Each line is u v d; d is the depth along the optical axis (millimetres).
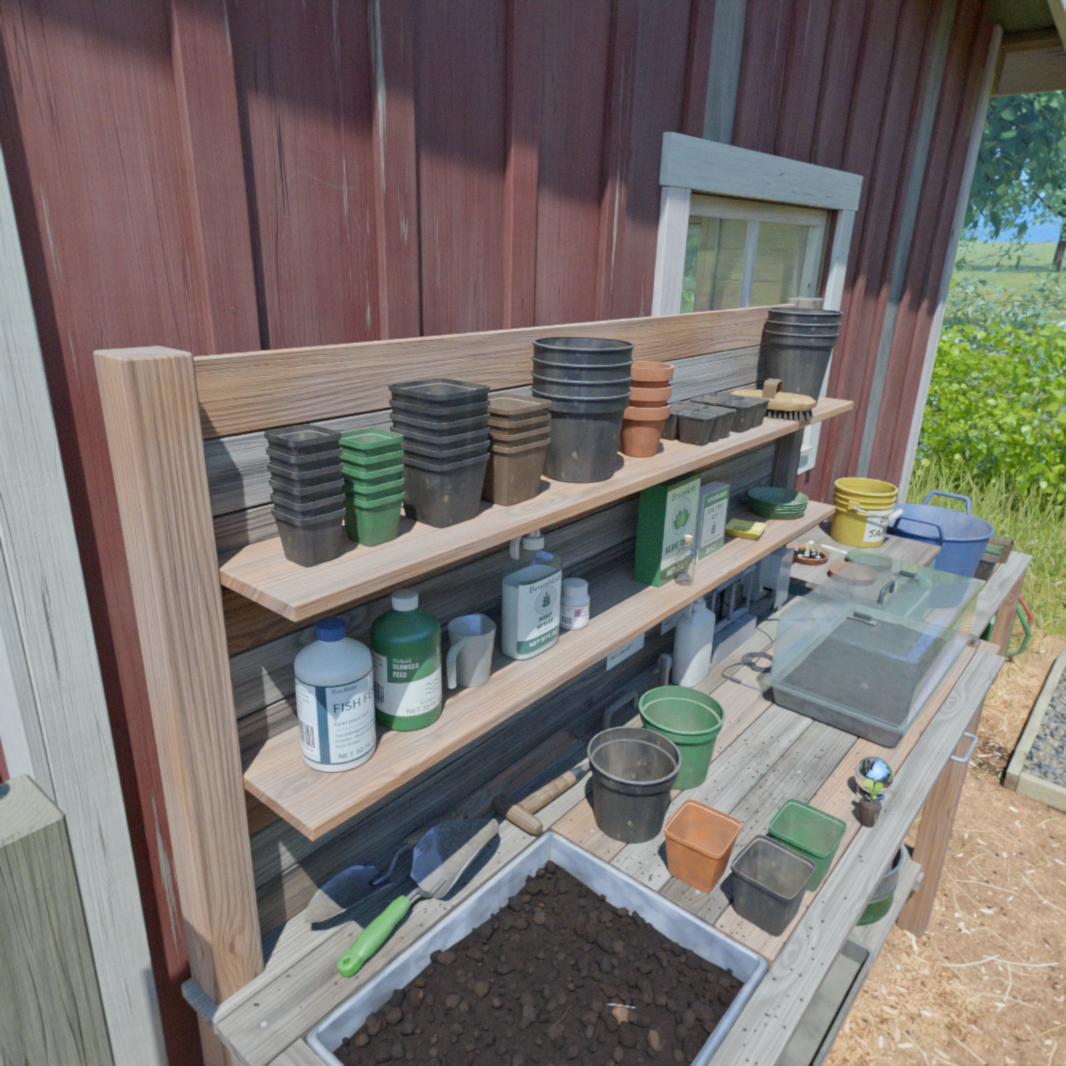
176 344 922
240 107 914
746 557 1737
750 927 1189
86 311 841
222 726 943
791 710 1750
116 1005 1057
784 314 1820
